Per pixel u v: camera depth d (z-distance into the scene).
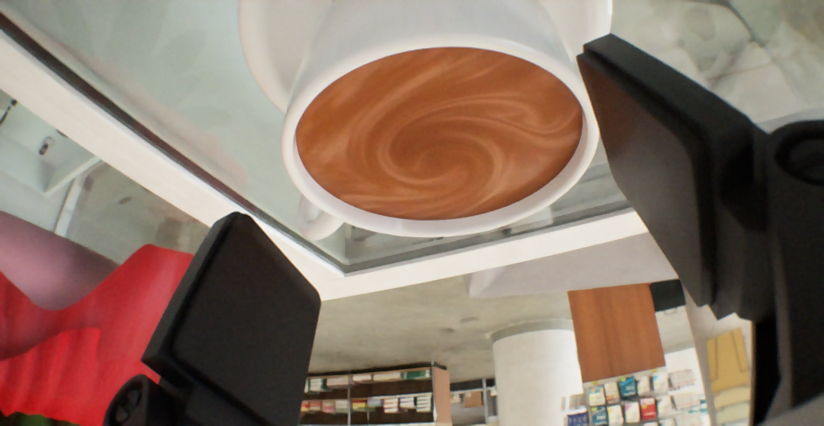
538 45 0.094
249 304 0.076
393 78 0.106
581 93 0.102
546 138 0.128
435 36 0.088
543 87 0.110
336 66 0.094
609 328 2.561
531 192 0.154
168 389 0.060
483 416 7.589
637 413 2.093
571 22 0.155
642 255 1.095
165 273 0.310
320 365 5.829
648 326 2.452
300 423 6.580
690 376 2.232
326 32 0.108
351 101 0.112
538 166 0.141
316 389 6.197
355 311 3.582
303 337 0.087
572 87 0.101
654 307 2.695
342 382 6.171
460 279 3.012
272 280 0.085
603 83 0.059
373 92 0.110
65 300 0.277
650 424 2.045
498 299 3.450
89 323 0.259
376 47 0.090
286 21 0.153
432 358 5.516
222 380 0.061
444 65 0.103
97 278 0.318
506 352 4.155
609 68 0.057
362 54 0.091
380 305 3.456
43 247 0.284
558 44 0.103
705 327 2.397
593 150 0.123
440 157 0.135
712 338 2.317
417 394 5.519
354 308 3.509
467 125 0.122
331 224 0.164
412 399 5.530
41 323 0.232
